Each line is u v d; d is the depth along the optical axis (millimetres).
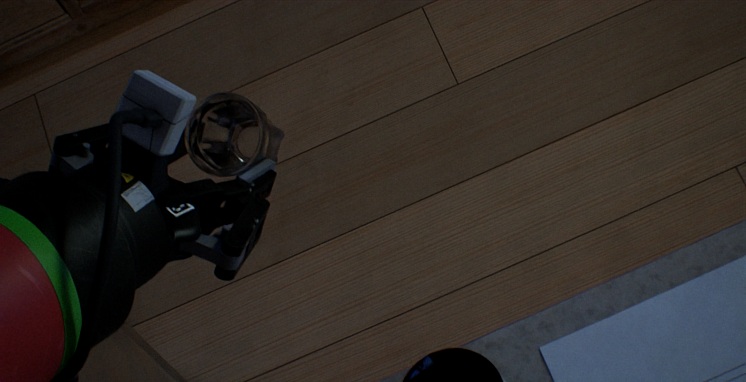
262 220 951
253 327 2069
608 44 2122
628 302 999
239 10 2278
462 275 2034
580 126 2082
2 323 763
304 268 2088
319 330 2047
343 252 2084
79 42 2319
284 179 2148
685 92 2068
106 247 793
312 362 2031
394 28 2207
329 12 2242
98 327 838
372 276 2061
